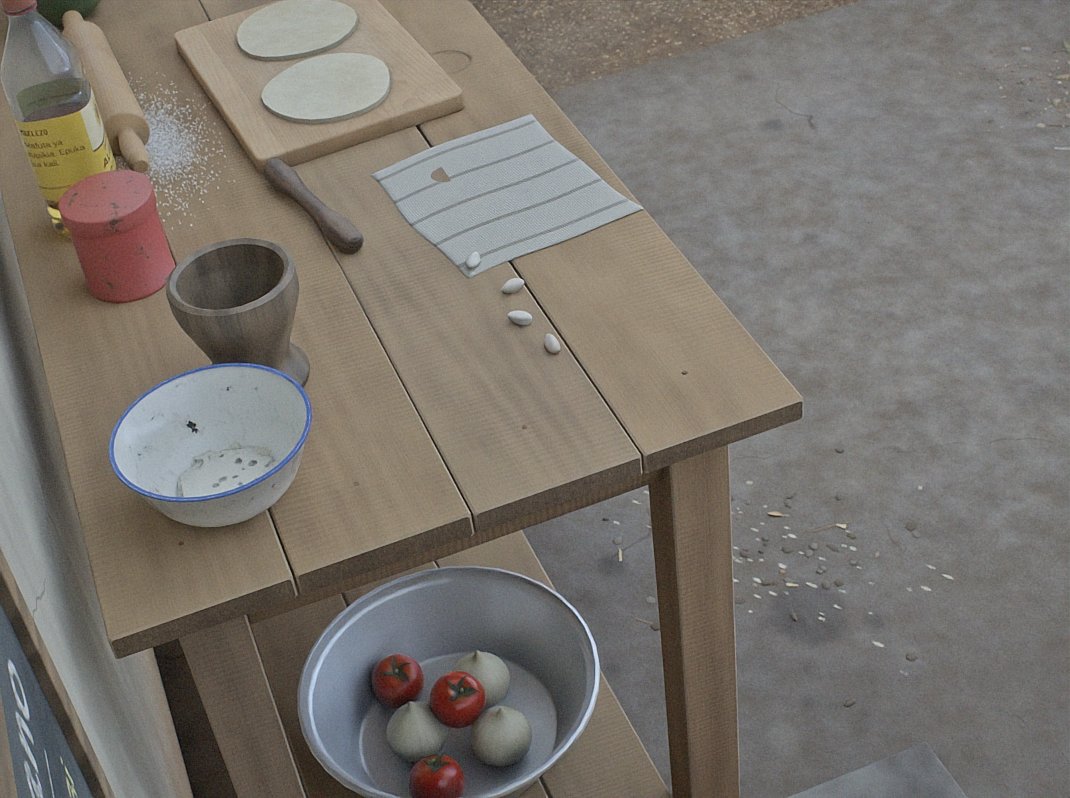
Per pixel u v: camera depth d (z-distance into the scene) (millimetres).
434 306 1541
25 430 1513
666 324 1481
